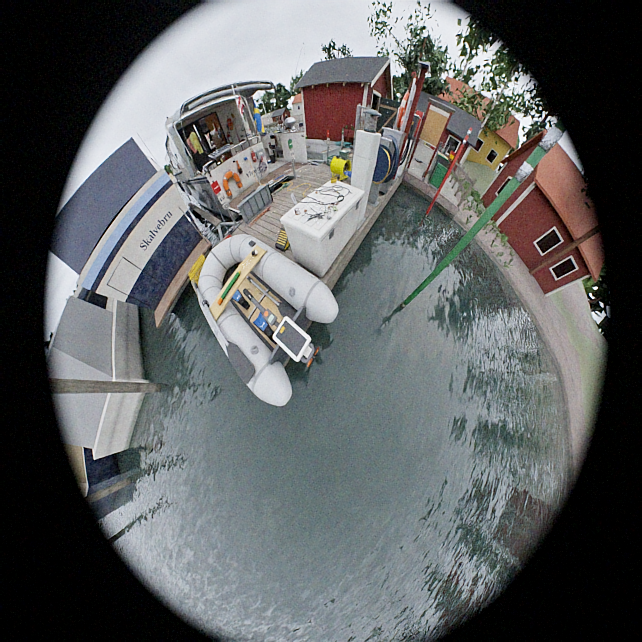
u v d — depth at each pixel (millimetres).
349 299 1859
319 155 3145
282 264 1092
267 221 1822
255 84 954
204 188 1881
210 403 1341
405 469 1106
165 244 1204
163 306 1379
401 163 2281
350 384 1506
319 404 1432
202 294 1012
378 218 2523
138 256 812
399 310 1812
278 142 2460
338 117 3161
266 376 817
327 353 1625
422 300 1874
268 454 1201
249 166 2116
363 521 885
